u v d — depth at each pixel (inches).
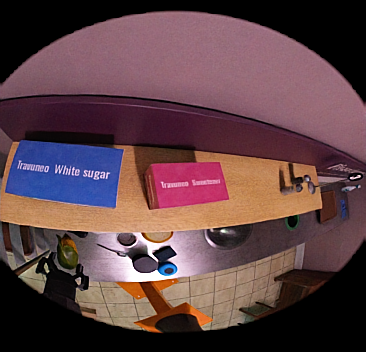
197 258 29.29
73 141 14.65
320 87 8.42
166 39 5.97
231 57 7.27
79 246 23.79
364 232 44.24
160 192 12.32
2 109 7.30
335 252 56.64
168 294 54.61
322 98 9.73
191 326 18.06
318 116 12.69
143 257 23.22
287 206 20.65
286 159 22.42
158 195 12.20
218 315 54.57
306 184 23.74
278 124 15.31
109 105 9.82
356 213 52.89
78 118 10.87
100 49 6.14
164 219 15.24
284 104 11.70
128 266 25.10
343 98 8.80
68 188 9.67
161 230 14.80
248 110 13.20
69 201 9.43
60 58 6.02
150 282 47.12
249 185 19.48
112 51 6.49
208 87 10.42
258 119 14.63
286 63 6.92
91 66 7.44
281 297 64.40
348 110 10.31
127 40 5.78
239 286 64.59
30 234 26.00
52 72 7.04
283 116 13.66
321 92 8.99
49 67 6.49
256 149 18.52
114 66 7.82
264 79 8.97
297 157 21.46
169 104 11.00
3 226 23.61
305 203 22.30
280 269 75.04
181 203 12.52
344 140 17.53
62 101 8.66
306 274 61.83
